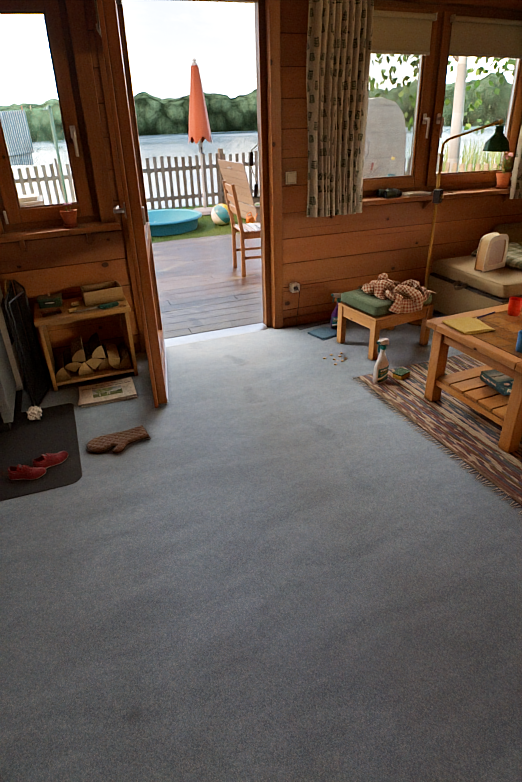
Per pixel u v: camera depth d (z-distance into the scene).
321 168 3.142
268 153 3.215
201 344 3.540
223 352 3.405
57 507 2.068
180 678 1.407
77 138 2.784
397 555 1.782
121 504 2.074
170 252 6.108
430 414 2.602
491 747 1.214
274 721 1.295
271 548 1.834
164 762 1.214
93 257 3.076
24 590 1.695
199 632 1.537
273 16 2.819
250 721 1.297
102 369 3.106
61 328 3.196
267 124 3.138
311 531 1.903
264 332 3.699
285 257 3.542
